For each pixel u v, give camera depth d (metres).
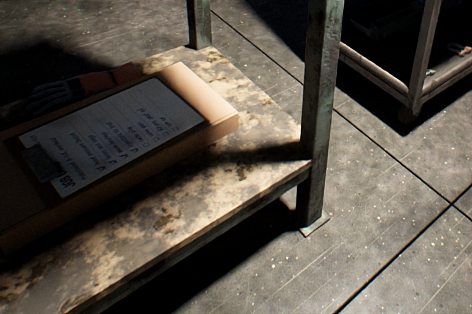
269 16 2.031
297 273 1.033
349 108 1.546
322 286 1.014
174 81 1.131
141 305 0.941
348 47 1.529
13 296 0.714
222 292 0.980
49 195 0.816
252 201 0.927
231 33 1.877
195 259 1.037
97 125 0.973
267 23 1.977
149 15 1.933
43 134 0.936
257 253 1.065
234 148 1.026
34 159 0.868
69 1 1.965
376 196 1.241
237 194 0.921
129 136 0.955
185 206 0.885
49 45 1.678
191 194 0.910
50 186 0.832
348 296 1.000
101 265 0.770
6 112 1.050
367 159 1.354
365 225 1.159
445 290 1.034
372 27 1.627
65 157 0.891
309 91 0.957
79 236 0.810
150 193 0.902
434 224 1.183
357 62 1.511
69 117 0.984
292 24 1.991
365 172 1.310
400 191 1.264
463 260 1.103
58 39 1.716
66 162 0.881
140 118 1.004
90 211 0.855
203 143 1.012
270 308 0.962
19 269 0.750
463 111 1.595
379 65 1.505
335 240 1.114
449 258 1.104
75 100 1.080
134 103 1.043
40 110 1.037
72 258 0.775
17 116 1.042
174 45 1.761
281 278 1.020
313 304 0.978
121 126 0.977
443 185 1.298
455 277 1.064
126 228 0.833
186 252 0.851
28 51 1.634
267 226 1.128
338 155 1.356
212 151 1.012
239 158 1.003
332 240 1.113
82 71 1.569
